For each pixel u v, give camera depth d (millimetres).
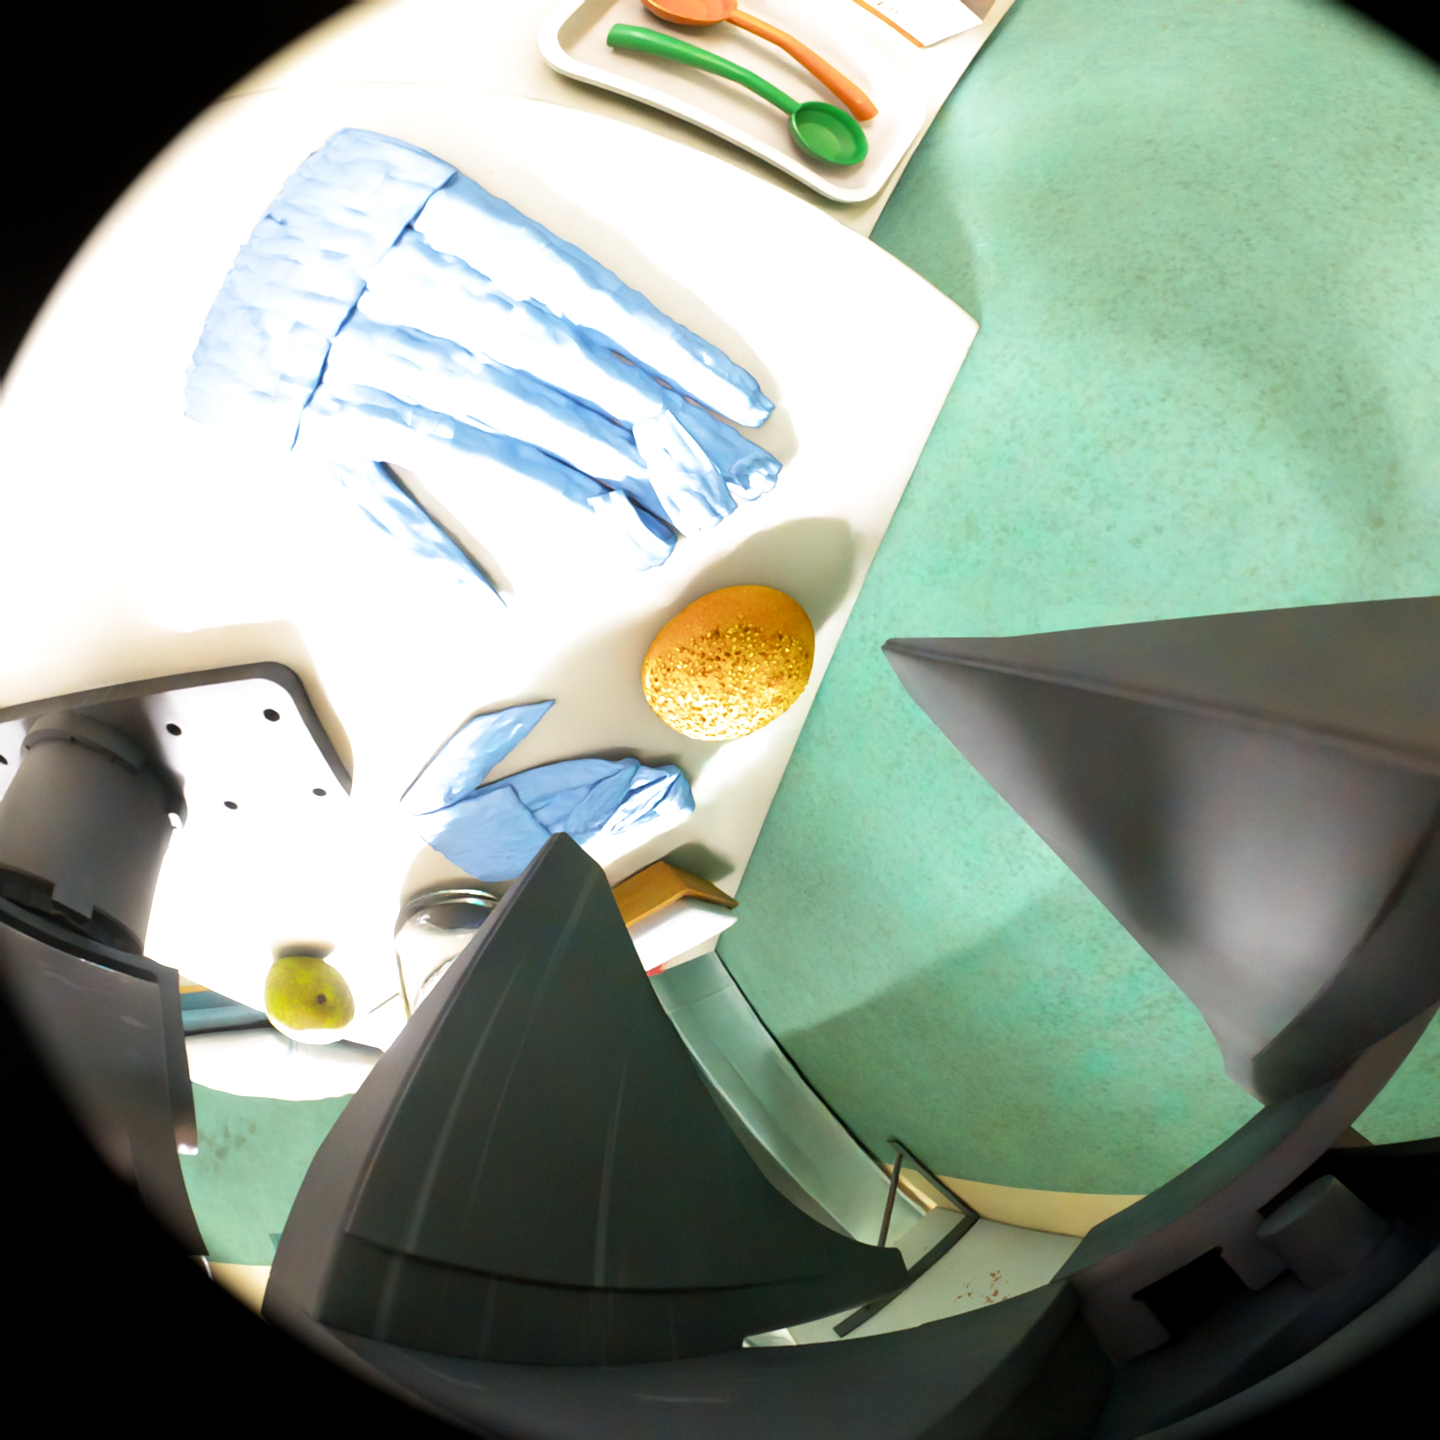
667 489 105
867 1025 264
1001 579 154
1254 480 82
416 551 75
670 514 107
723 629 140
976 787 175
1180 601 108
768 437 124
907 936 218
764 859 331
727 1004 482
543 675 131
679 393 97
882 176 106
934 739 189
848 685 226
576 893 56
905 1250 166
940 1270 122
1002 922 170
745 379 100
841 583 193
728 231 65
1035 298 111
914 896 210
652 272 66
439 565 81
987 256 117
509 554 98
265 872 72
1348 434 56
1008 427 138
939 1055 209
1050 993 151
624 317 66
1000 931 171
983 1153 184
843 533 173
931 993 209
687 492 106
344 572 66
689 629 138
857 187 110
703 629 138
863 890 241
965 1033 191
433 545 78
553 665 131
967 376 144
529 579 107
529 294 51
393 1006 155
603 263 58
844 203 124
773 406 112
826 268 86
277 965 74
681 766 211
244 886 64
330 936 107
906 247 142
